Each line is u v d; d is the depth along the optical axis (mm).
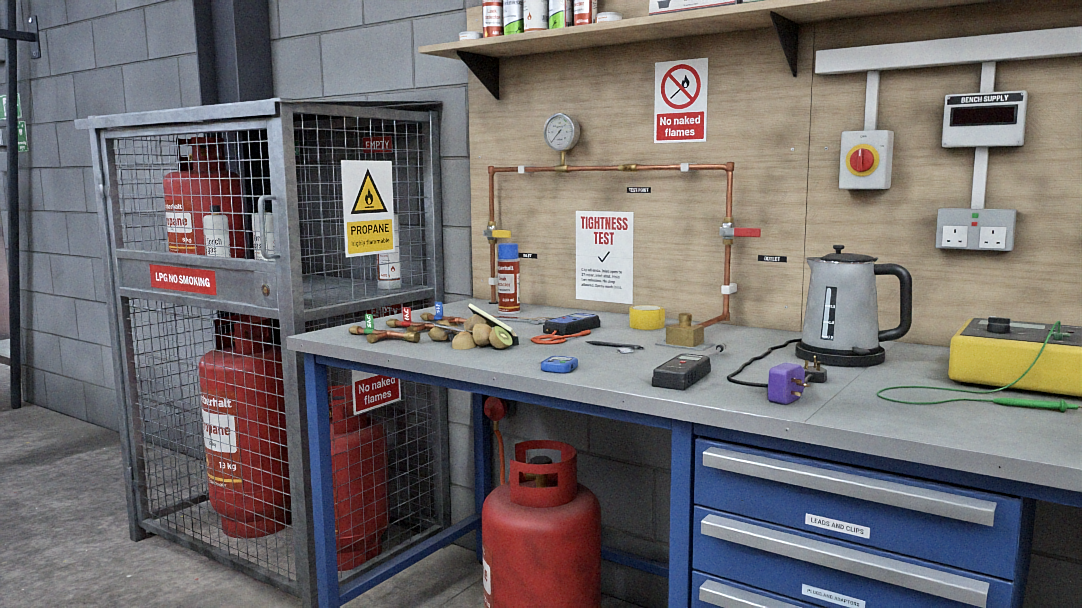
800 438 1274
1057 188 1644
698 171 2084
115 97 3669
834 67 1810
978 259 1744
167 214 2701
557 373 1597
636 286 2236
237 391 2762
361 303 2380
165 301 2544
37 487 3382
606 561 2456
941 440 1180
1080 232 1632
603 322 2141
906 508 1219
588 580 2029
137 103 3573
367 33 2714
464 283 2625
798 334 1960
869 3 1665
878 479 1236
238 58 2893
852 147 1793
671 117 2104
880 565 1222
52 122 4036
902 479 1217
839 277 1631
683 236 2134
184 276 2487
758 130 1979
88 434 4077
